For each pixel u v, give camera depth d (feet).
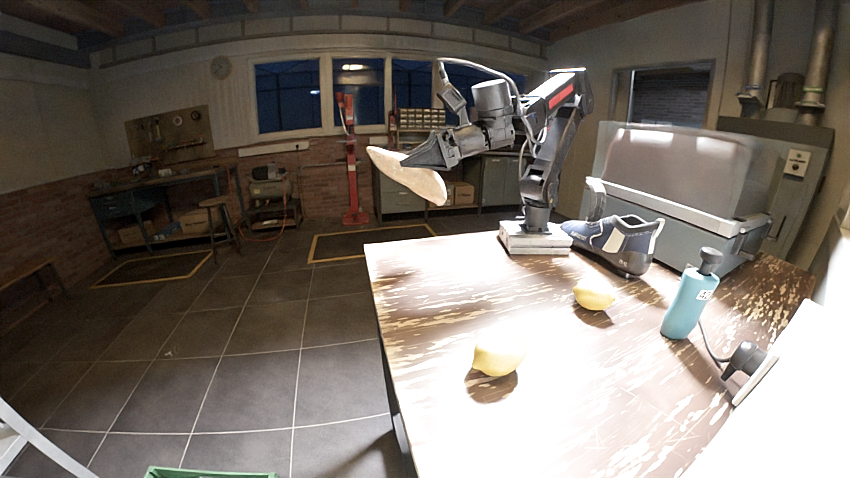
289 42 8.152
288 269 7.132
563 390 0.840
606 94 8.634
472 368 0.971
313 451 2.710
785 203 2.904
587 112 1.749
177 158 8.317
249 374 3.710
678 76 10.586
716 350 0.876
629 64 7.275
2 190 2.918
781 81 2.871
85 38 4.777
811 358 0.388
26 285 3.586
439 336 1.143
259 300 5.678
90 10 3.778
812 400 0.248
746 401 0.493
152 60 6.491
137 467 1.883
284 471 2.402
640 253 1.407
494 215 12.008
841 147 2.308
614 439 0.630
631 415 0.695
